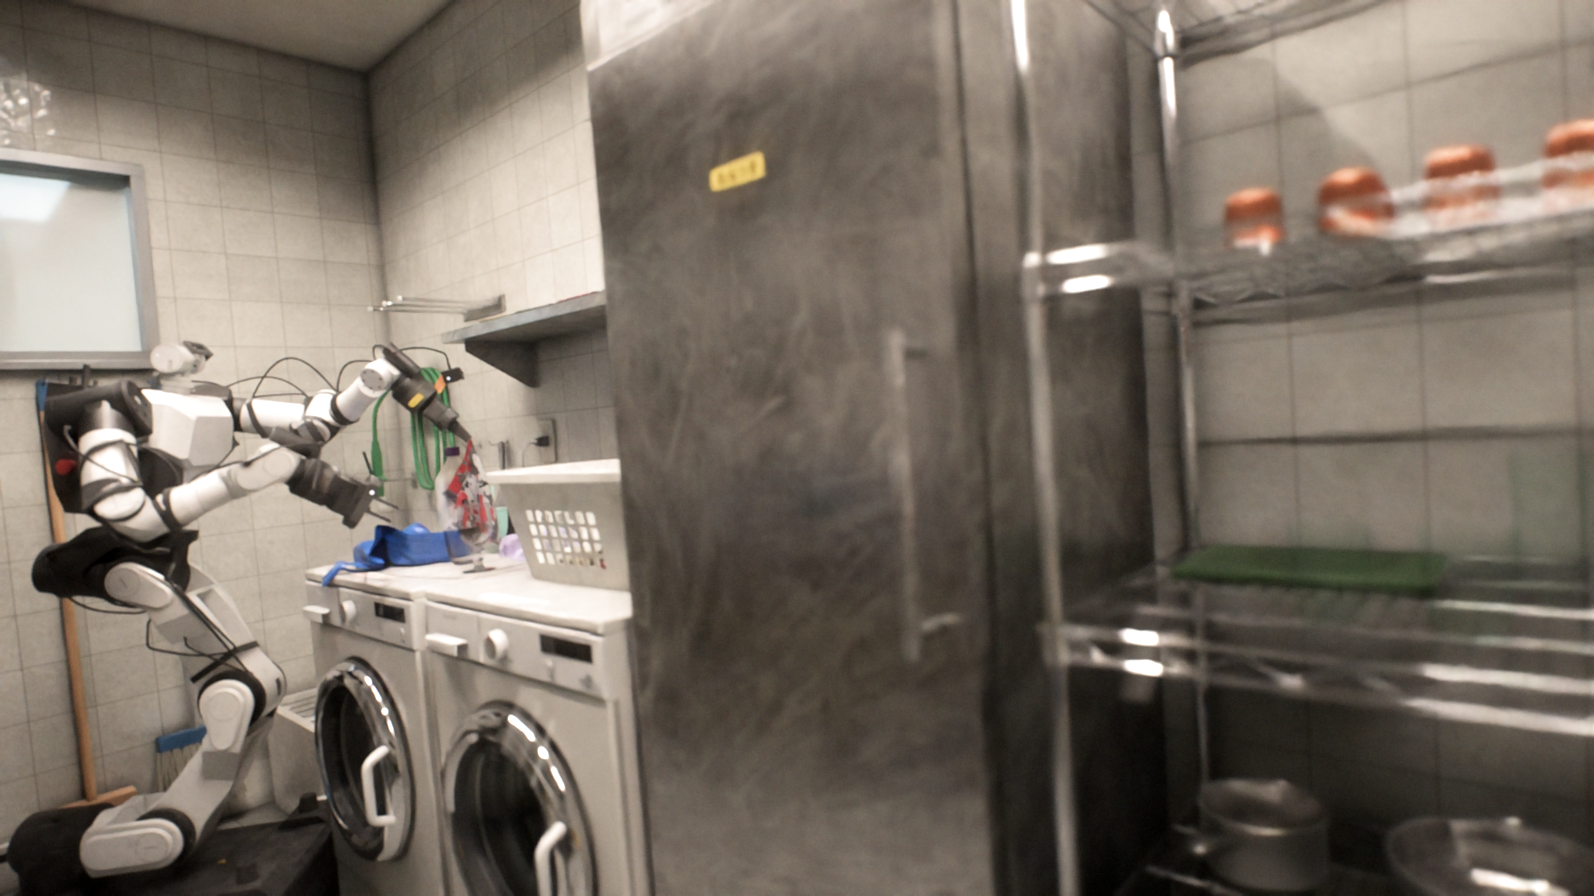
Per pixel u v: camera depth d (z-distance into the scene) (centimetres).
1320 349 115.4
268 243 279.9
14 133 232.7
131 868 187.4
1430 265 106.6
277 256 281.9
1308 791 120.8
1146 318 130.5
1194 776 131.3
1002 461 93.6
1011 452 95.3
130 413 170.6
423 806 172.5
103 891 190.9
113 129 249.4
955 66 88.9
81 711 236.1
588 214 222.9
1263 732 124.2
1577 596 83.8
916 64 87.8
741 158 105.4
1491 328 103.1
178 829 189.8
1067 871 89.6
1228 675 126.8
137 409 171.9
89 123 245.2
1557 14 96.6
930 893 95.4
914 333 90.7
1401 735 112.7
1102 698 112.6
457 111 263.6
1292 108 115.2
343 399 212.1
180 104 262.2
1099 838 110.8
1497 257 101.1
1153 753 126.5
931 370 89.7
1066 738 89.0
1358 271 111.7
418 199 285.5
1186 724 131.5
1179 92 124.6
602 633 128.6
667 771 125.7
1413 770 112.1
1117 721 116.3
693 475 116.3
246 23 262.6
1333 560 102.6
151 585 186.8
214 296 268.0
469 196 262.9
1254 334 120.7
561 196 230.3
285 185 284.2
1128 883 106.0
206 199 266.9
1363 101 109.8
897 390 85.8
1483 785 107.2
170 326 259.0
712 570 115.3
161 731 254.4
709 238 110.4
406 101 285.7
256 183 277.7
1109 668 114.7
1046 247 103.5
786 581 106.3
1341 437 114.6
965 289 89.1
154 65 257.3
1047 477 87.7
